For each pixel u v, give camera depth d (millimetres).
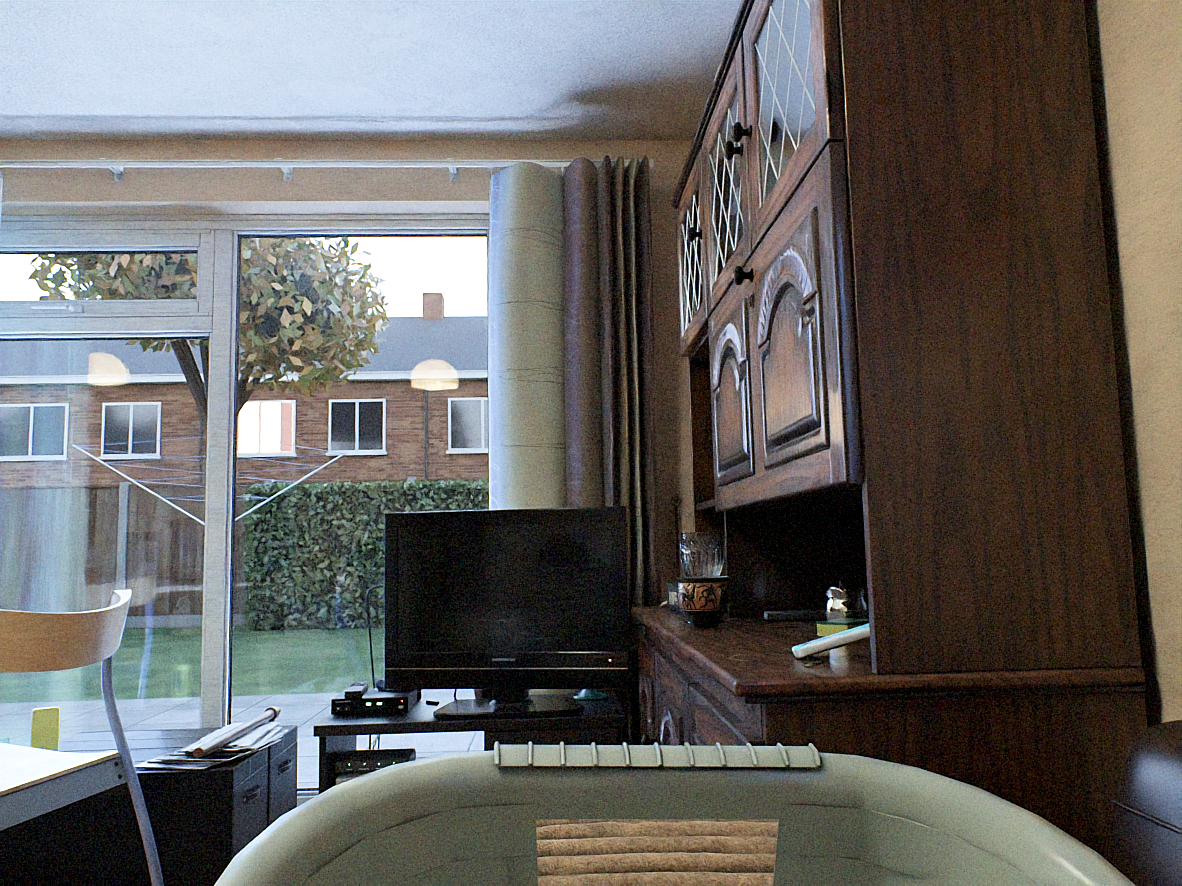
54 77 2693
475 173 3153
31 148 3084
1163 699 1046
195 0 2337
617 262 2933
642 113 3000
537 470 2875
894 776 548
